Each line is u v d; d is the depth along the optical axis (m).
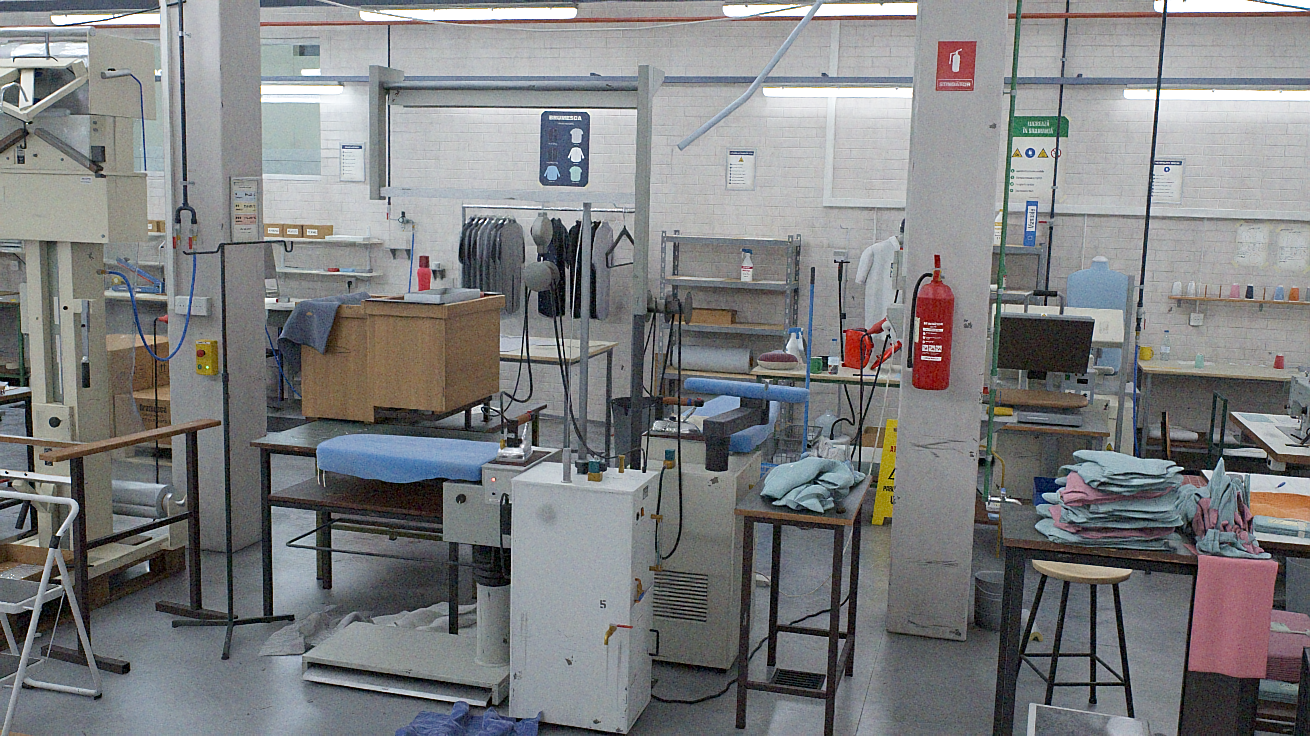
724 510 4.645
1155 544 3.145
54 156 5.126
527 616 4.166
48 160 5.136
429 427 5.457
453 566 4.886
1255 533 3.612
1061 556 3.171
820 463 4.209
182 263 5.969
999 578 5.454
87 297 5.331
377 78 4.525
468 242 9.287
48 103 4.731
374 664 4.500
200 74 5.805
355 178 10.259
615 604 4.073
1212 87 8.256
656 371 9.621
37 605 3.977
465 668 4.488
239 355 6.070
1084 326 6.248
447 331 5.069
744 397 4.988
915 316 5.056
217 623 5.012
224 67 5.799
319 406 5.500
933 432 5.098
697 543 4.692
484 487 4.273
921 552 5.178
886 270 8.886
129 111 5.161
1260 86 8.175
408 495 5.144
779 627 4.818
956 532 5.127
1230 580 3.031
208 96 5.809
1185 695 3.897
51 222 5.159
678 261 9.555
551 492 4.082
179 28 5.724
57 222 5.150
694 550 4.699
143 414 7.982
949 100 4.908
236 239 5.973
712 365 9.323
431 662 4.536
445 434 5.300
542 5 7.944
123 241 5.183
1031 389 7.036
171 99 5.859
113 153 5.088
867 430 9.289
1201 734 3.593
